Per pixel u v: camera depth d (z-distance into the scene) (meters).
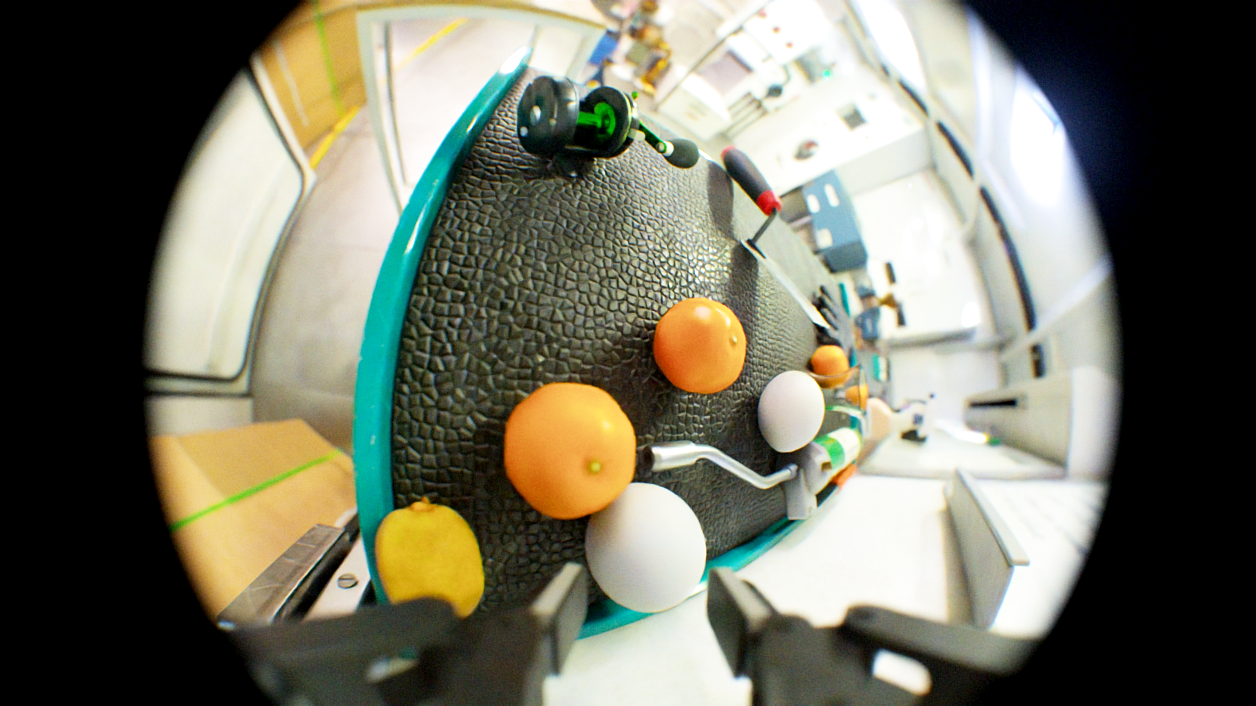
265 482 0.198
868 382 1.038
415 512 0.075
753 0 0.664
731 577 0.064
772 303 0.277
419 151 0.780
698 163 0.237
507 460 0.095
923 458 0.398
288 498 0.241
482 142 0.119
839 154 1.393
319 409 0.556
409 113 0.708
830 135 1.420
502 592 0.105
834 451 0.236
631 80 1.639
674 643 0.111
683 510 0.114
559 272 0.145
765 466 0.241
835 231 1.514
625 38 1.436
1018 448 0.210
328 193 0.536
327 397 0.582
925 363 1.231
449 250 0.111
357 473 0.068
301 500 0.276
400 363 0.096
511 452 0.093
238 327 0.268
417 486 0.094
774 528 0.242
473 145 0.119
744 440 0.222
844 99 1.186
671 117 1.837
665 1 0.997
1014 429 0.243
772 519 0.248
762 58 1.184
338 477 0.477
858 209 1.674
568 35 1.298
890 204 1.385
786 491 0.216
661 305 0.183
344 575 0.058
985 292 0.757
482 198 0.121
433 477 0.099
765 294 0.269
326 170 0.503
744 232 0.264
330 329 0.603
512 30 0.992
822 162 1.553
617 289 0.165
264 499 0.172
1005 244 0.394
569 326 0.146
